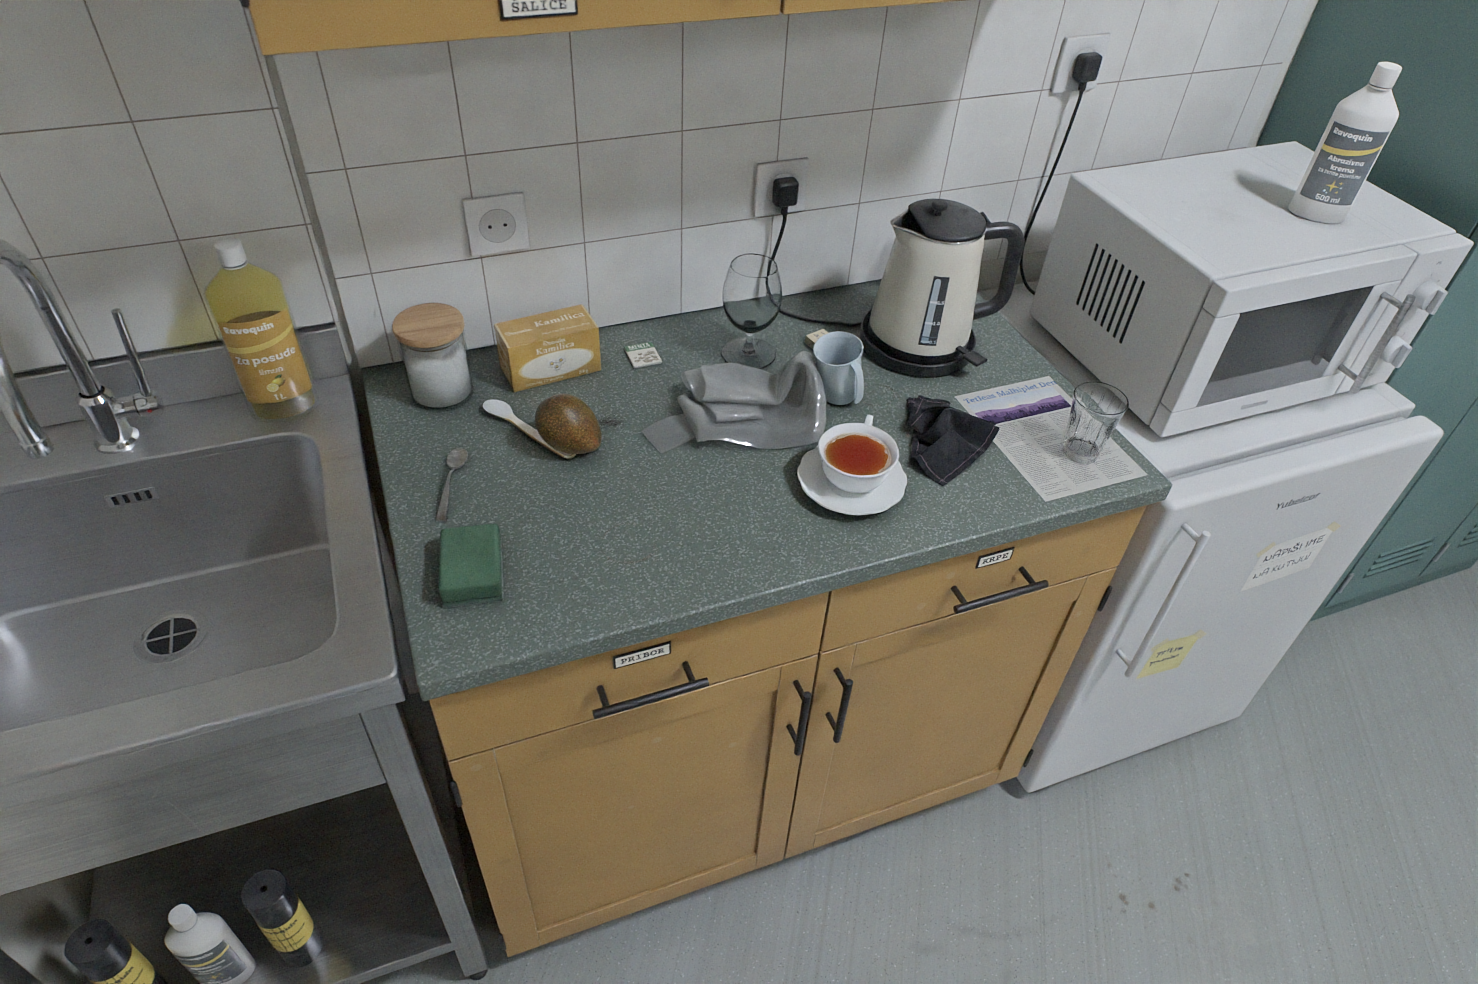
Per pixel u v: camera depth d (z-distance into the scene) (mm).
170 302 1250
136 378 1227
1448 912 1827
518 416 1353
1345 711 2151
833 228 1554
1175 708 1896
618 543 1186
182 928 1333
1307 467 1440
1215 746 2069
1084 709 1733
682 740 1345
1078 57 1485
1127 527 1387
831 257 1591
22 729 965
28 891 1418
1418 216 1444
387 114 1193
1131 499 1300
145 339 1270
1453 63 1439
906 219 1415
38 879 1076
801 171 1451
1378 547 2105
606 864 1511
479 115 1234
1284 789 2001
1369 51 1552
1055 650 1569
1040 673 1620
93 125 1088
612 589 1133
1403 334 1494
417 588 1120
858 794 1679
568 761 1275
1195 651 1740
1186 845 1901
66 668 1268
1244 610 1697
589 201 1369
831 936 1742
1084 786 1985
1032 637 1522
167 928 1525
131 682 1257
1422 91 1489
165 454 1264
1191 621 1646
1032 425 1392
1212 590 1594
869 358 1494
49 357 1241
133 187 1145
